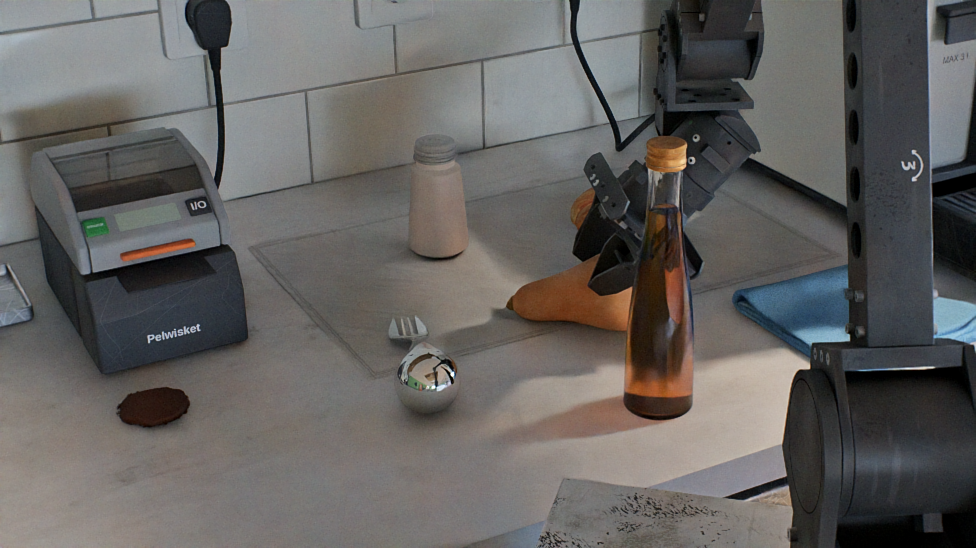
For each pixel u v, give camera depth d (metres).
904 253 0.693
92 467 1.059
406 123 1.575
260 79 1.478
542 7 1.600
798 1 1.405
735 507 0.928
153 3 1.399
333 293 1.307
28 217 1.419
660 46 1.161
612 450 1.066
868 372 0.708
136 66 1.414
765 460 1.069
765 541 0.895
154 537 0.980
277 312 1.277
